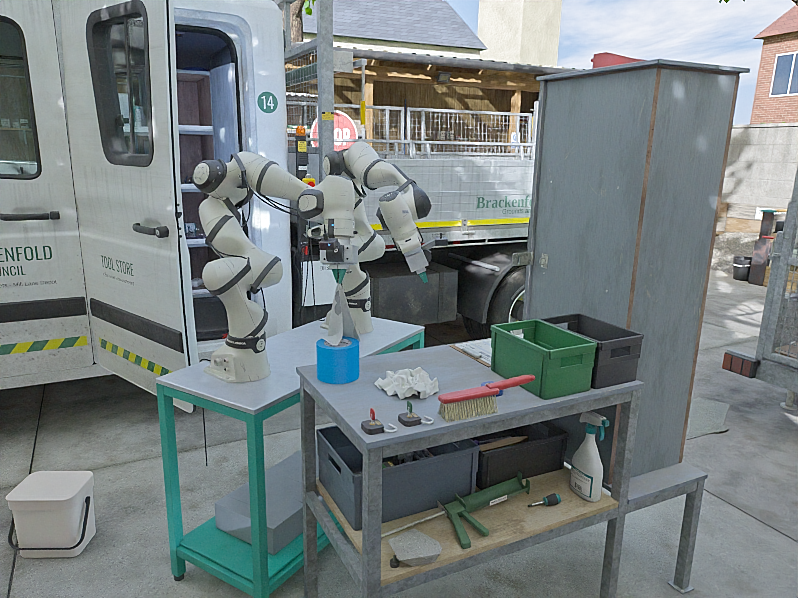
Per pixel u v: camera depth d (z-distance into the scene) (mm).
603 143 1780
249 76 3009
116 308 2678
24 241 2705
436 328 5025
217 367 1939
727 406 3574
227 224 1887
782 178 7798
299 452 2444
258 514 1766
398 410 1510
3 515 2424
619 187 1742
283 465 2343
